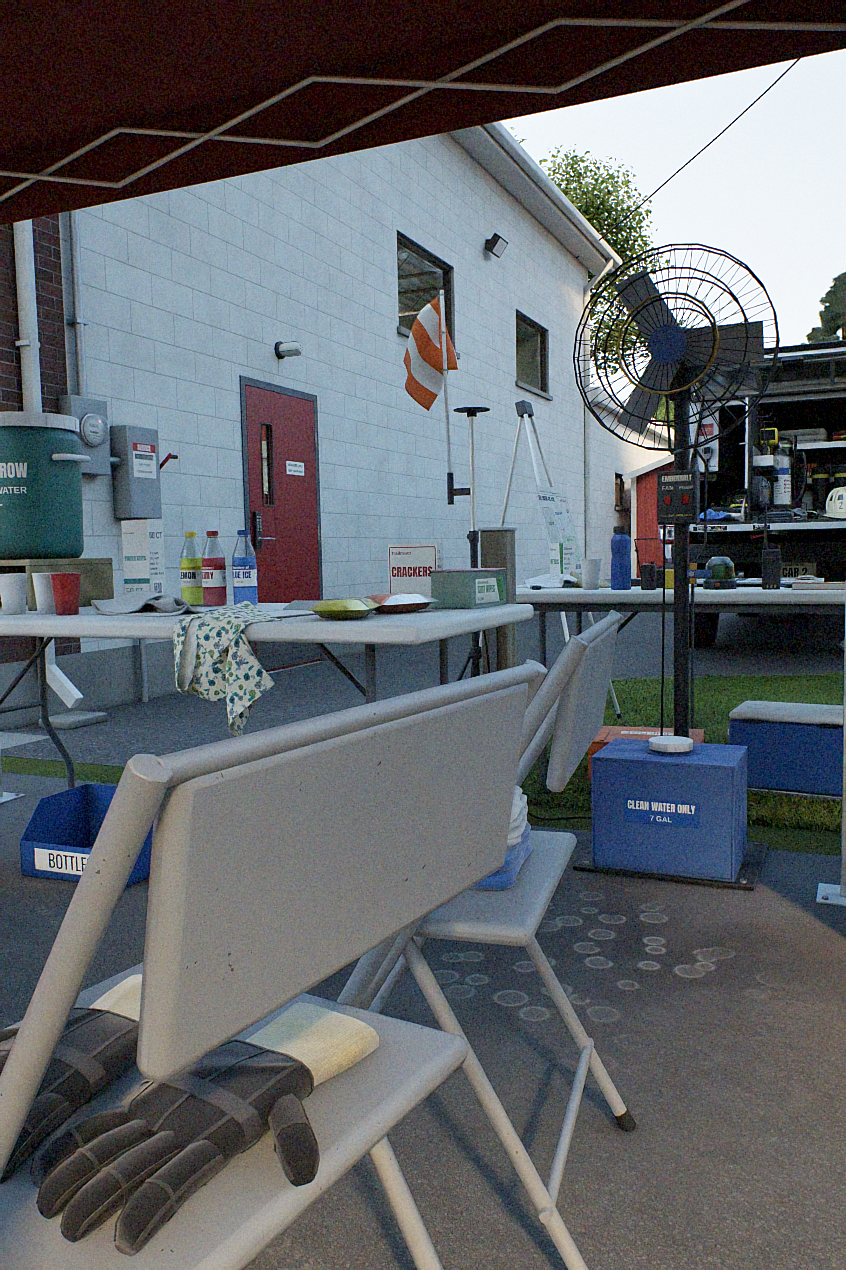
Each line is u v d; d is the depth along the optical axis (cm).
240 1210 64.6
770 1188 135.7
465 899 121.4
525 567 1280.5
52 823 287.0
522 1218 130.6
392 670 734.4
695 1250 124.1
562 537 476.1
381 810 64.1
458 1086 163.1
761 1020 183.6
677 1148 145.1
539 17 260.0
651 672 692.7
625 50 253.3
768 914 236.1
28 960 217.7
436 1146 146.8
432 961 213.0
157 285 613.2
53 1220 64.0
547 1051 173.9
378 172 882.9
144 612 254.4
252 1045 79.9
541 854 138.6
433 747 68.6
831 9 233.4
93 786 299.5
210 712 555.0
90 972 210.8
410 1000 194.7
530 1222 129.8
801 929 226.6
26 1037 51.2
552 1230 113.7
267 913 55.4
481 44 268.6
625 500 1806.0
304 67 285.7
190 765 47.8
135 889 262.8
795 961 209.3
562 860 136.7
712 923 231.2
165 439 622.7
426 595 243.2
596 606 344.3
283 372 746.2
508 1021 185.2
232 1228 62.9
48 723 321.5
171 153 305.1
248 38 275.1
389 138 282.0
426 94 276.3
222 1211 64.6
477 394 1114.0
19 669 518.6
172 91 300.7
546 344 1357.7
